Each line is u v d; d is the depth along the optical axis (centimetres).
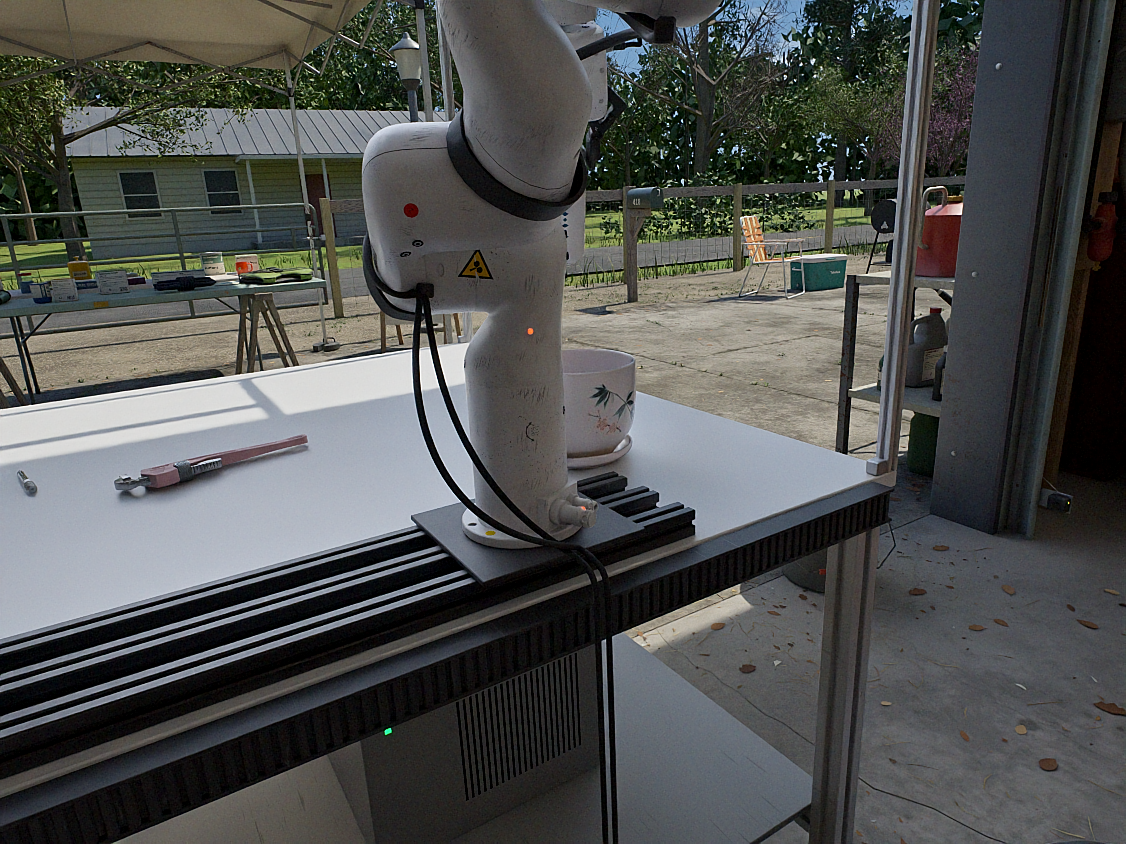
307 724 54.4
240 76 560.2
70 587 73.2
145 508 92.6
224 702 54.6
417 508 88.6
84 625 61.0
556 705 112.8
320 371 169.5
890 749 153.2
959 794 141.1
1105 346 282.2
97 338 769.8
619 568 71.8
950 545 239.1
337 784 119.4
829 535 84.2
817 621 200.2
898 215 84.8
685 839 106.1
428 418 126.9
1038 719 159.8
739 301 817.5
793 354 534.6
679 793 114.4
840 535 85.0
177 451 115.1
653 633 198.2
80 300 357.2
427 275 61.6
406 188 50.9
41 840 46.1
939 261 261.5
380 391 147.7
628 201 813.8
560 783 117.1
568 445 96.3
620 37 49.8
